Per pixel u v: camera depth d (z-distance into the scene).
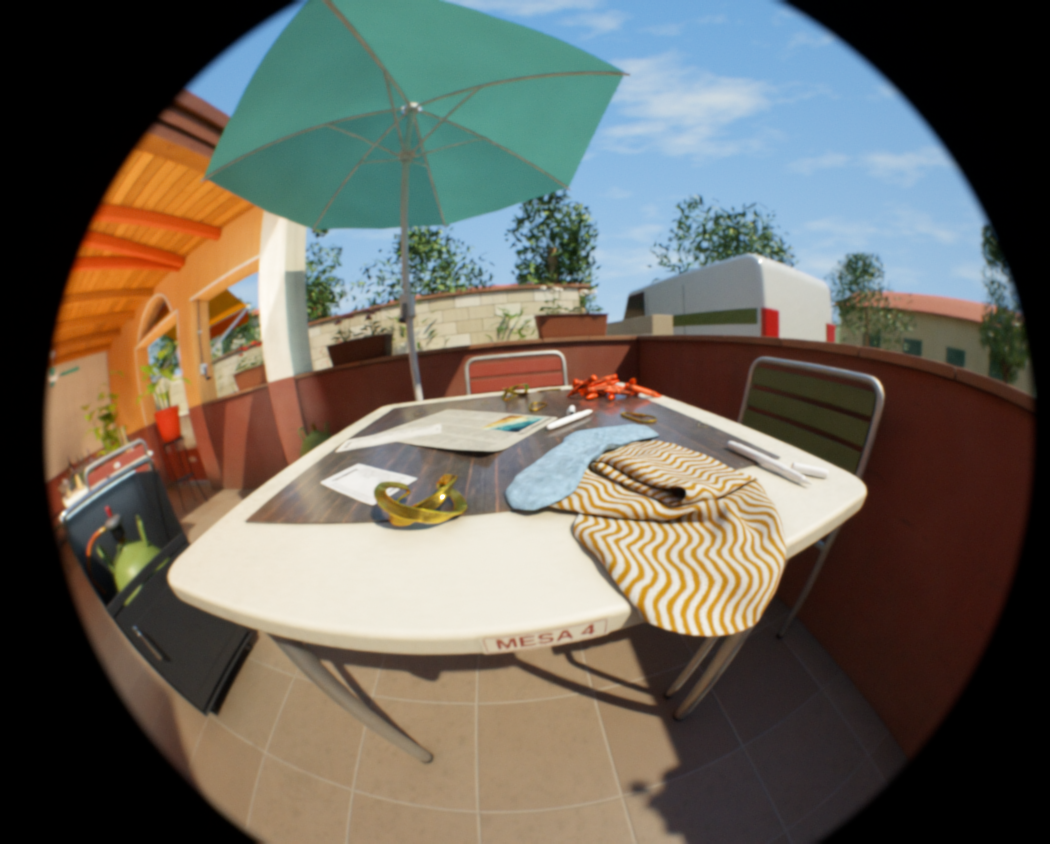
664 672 0.608
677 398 1.470
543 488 0.248
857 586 0.412
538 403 0.652
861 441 0.389
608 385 0.683
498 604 0.148
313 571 0.160
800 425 0.691
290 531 0.205
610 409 0.563
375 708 0.493
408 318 1.210
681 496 0.223
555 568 0.175
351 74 0.341
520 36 0.310
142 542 0.237
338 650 0.660
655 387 1.710
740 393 0.976
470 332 4.056
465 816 0.233
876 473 0.407
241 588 0.123
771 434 0.679
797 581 0.660
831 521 0.167
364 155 1.006
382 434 0.497
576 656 0.713
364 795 0.219
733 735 0.351
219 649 0.350
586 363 1.865
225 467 1.706
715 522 0.189
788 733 0.276
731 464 0.285
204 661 0.264
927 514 0.229
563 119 0.848
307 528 0.213
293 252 1.386
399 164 1.193
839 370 0.449
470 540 0.207
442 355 1.740
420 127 0.973
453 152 1.204
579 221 4.597
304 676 0.517
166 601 0.228
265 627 0.112
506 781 0.341
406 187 0.993
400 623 0.130
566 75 0.559
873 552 0.384
